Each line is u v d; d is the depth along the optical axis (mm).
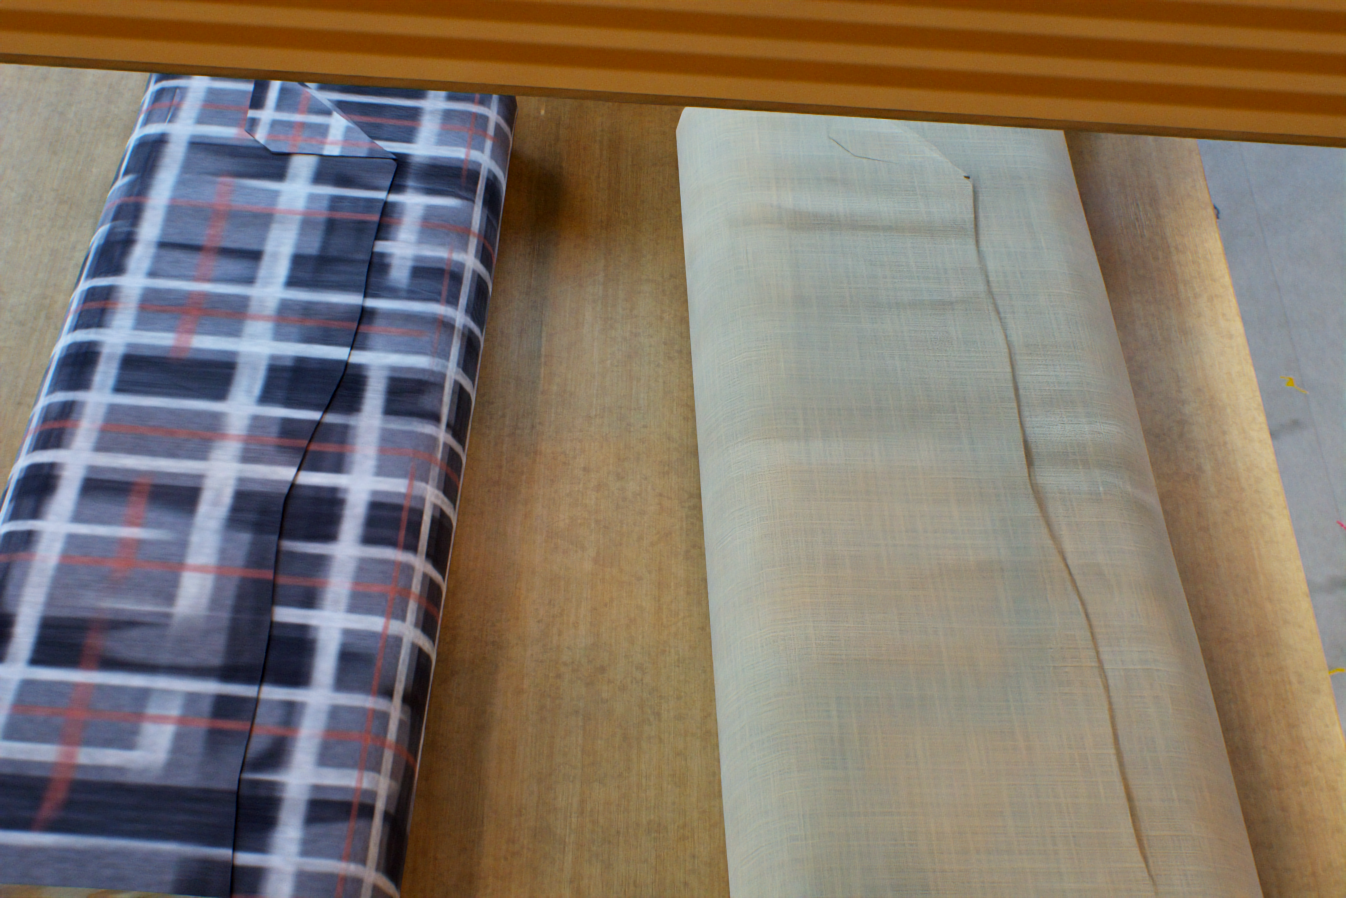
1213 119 205
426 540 931
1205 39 199
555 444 1035
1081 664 877
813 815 819
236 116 1109
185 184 1070
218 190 1068
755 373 981
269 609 892
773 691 862
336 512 932
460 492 975
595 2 196
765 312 1007
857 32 199
